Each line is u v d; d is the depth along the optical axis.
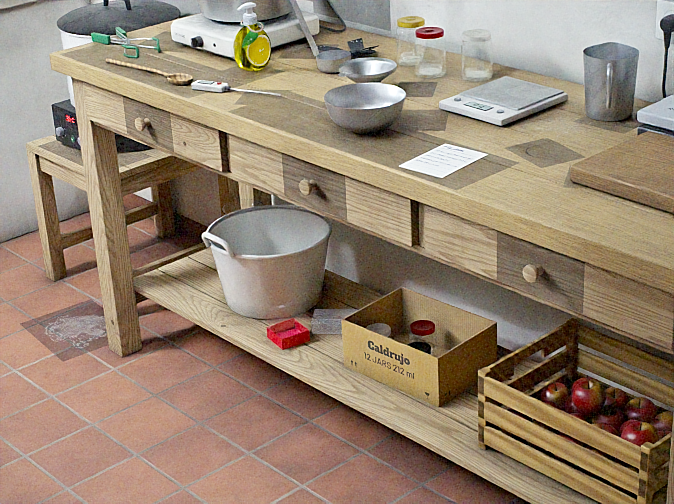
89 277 4.159
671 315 2.124
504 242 2.361
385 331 3.139
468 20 3.127
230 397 3.454
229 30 3.215
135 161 3.789
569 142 2.586
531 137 2.622
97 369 3.623
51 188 4.035
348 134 2.690
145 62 3.233
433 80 2.987
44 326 3.870
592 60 2.639
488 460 2.786
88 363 3.656
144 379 3.561
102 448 3.261
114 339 3.676
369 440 3.237
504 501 2.981
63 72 3.326
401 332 3.309
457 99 2.776
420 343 3.079
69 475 3.160
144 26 3.723
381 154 2.577
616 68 2.625
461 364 3.009
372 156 2.569
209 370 3.589
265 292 3.361
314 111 2.832
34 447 3.279
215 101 2.928
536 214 2.277
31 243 4.422
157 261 3.938
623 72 2.632
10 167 4.375
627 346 2.830
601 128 2.650
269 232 3.609
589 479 2.601
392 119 2.655
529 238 2.275
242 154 2.890
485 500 2.988
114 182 3.484
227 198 4.028
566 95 2.791
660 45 2.737
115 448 3.259
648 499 2.504
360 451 3.195
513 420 2.715
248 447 3.235
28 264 4.271
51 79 4.386
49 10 4.304
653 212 2.261
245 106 2.885
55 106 3.893
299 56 3.211
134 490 3.091
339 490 3.052
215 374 3.567
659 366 2.779
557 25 2.928
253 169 2.877
